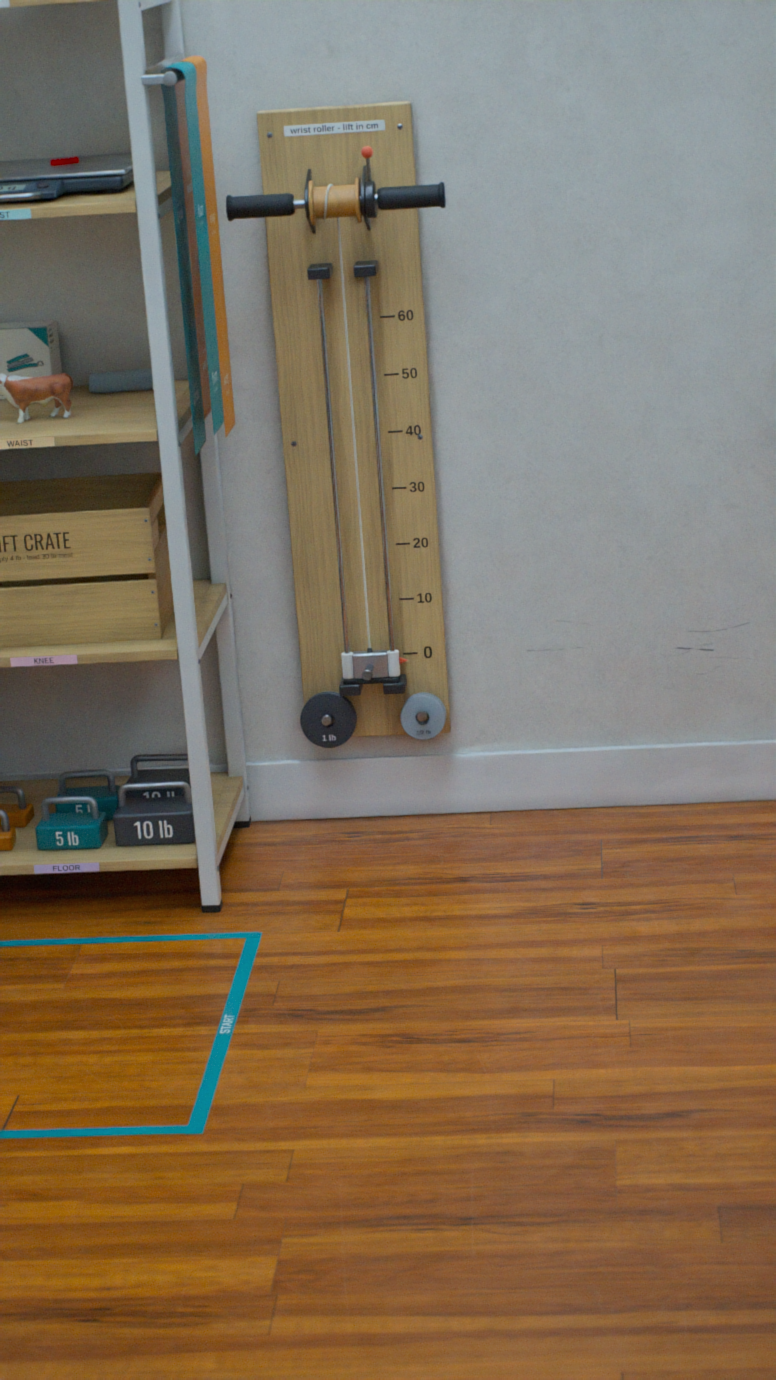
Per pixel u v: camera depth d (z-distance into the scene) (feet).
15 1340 10.273
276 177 14.662
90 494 14.953
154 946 14.074
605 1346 9.940
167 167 14.800
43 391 14.100
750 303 14.789
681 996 12.982
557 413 15.050
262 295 14.973
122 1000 13.409
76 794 15.098
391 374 14.939
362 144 14.576
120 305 15.048
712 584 15.278
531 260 14.807
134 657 14.074
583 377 14.979
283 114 14.558
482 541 15.301
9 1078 12.600
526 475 15.169
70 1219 11.198
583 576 15.319
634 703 15.521
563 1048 12.501
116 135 14.768
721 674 15.431
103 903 14.732
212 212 14.086
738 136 14.526
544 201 14.706
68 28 14.614
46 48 14.654
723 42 14.384
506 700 15.572
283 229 14.744
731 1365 9.751
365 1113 11.982
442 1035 12.737
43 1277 10.736
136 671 15.684
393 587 15.304
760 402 14.948
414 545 15.221
